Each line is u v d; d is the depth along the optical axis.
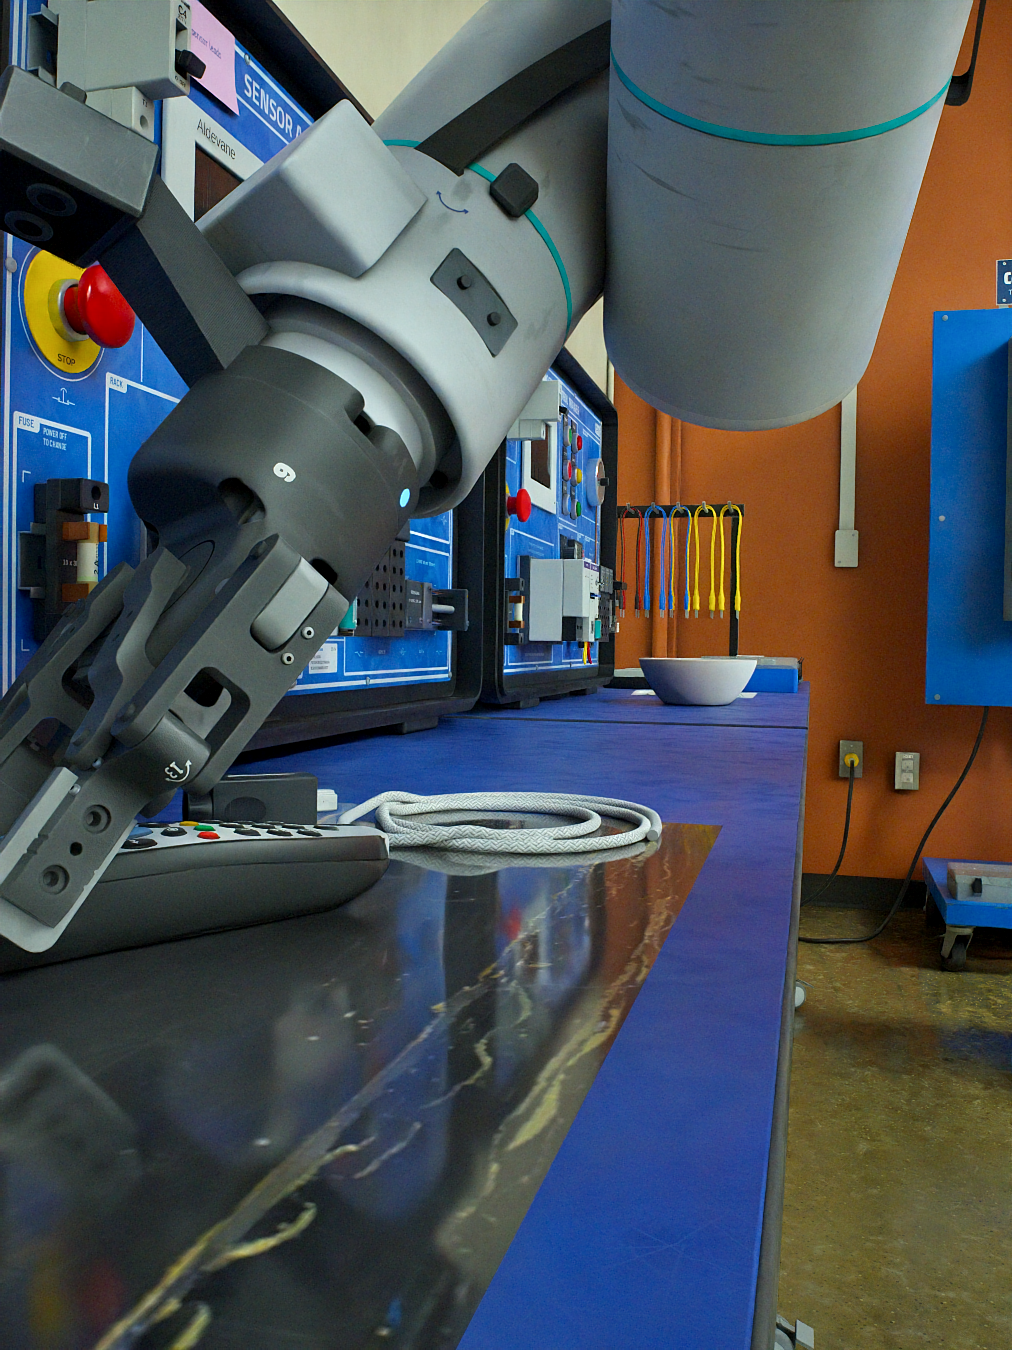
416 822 0.496
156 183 0.300
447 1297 0.136
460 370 0.321
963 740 3.437
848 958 2.953
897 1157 1.788
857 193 0.311
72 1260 0.141
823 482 3.534
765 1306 0.135
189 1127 0.182
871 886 3.516
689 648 3.659
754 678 1.949
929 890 3.366
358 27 1.590
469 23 0.394
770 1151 0.178
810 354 0.361
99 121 0.282
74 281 0.533
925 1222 1.580
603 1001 0.252
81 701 0.315
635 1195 0.162
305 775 0.446
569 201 0.356
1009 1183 1.697
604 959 0.286
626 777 0.678
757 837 0.471
